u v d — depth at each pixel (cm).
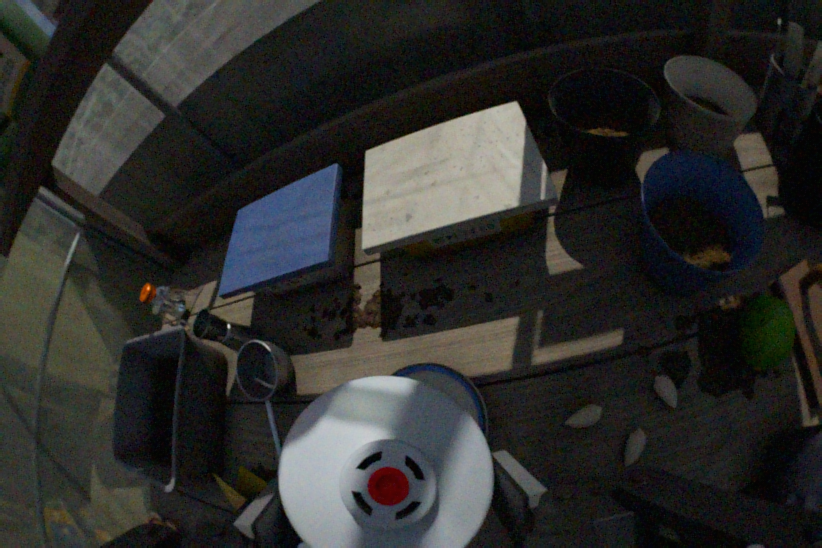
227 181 43.3
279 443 30.1
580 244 29.0
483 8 36.7
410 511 7.3
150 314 96.3
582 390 24.0
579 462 21.7
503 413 25.8
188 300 51.1
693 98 25.3
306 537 7.2
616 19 35.4
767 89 19.3
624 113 27.7
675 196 22.8
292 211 35.3
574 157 28.5
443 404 9.6
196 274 53.2
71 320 64.0
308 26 37.2
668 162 20.2
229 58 39.0
